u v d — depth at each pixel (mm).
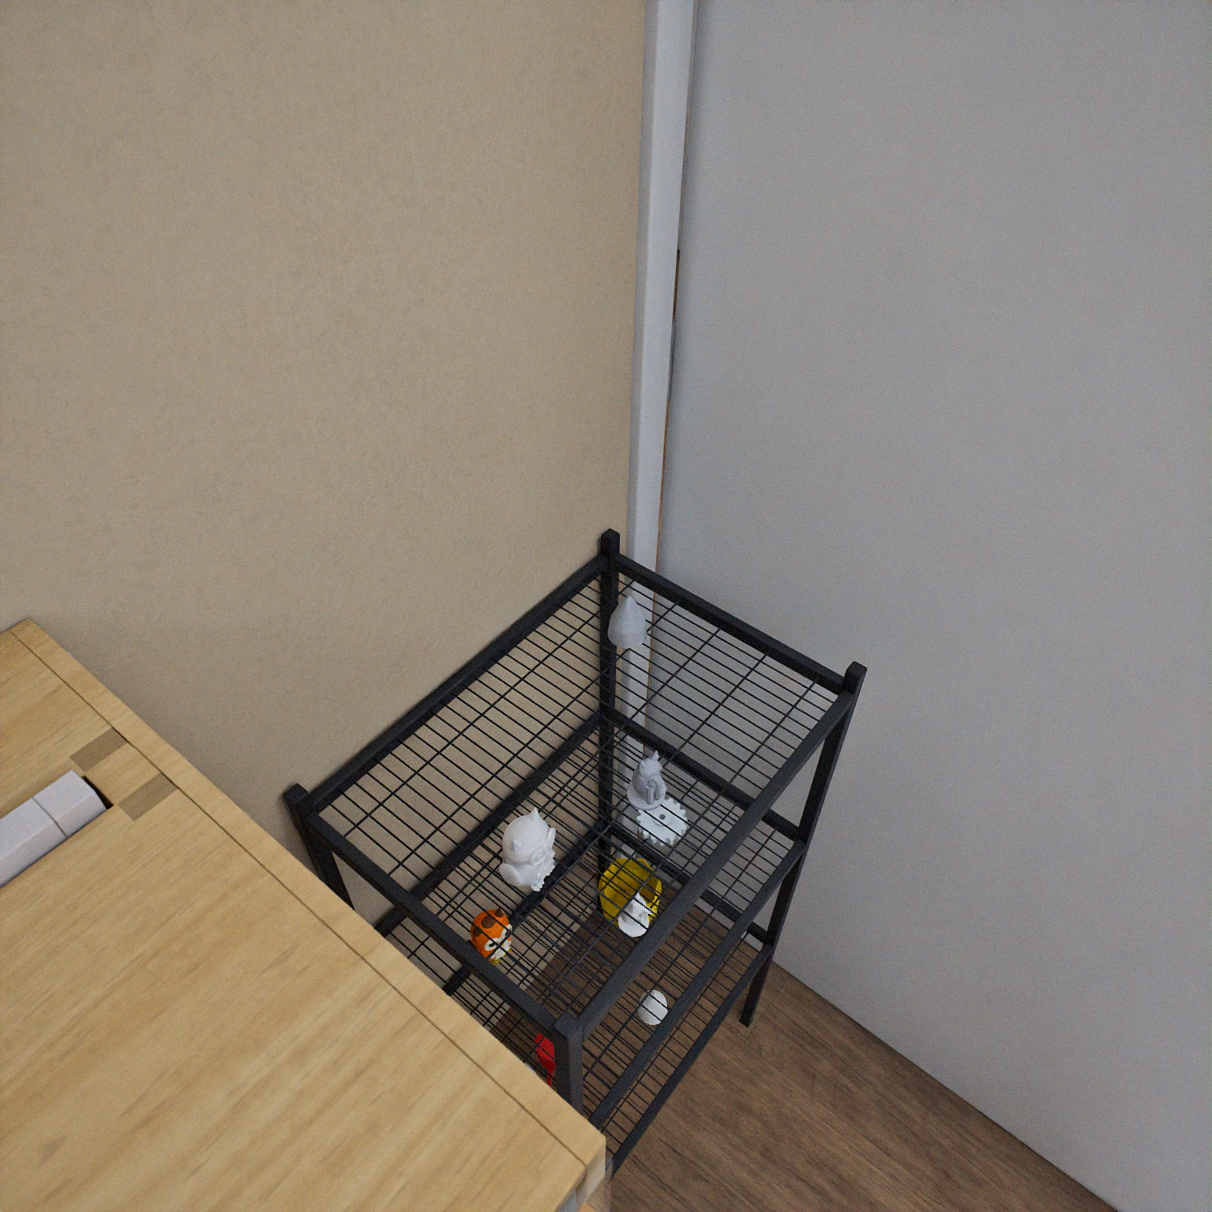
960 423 798
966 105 656
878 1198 1361
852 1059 1493
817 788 1028
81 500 528
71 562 541
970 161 675
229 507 612
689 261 883
